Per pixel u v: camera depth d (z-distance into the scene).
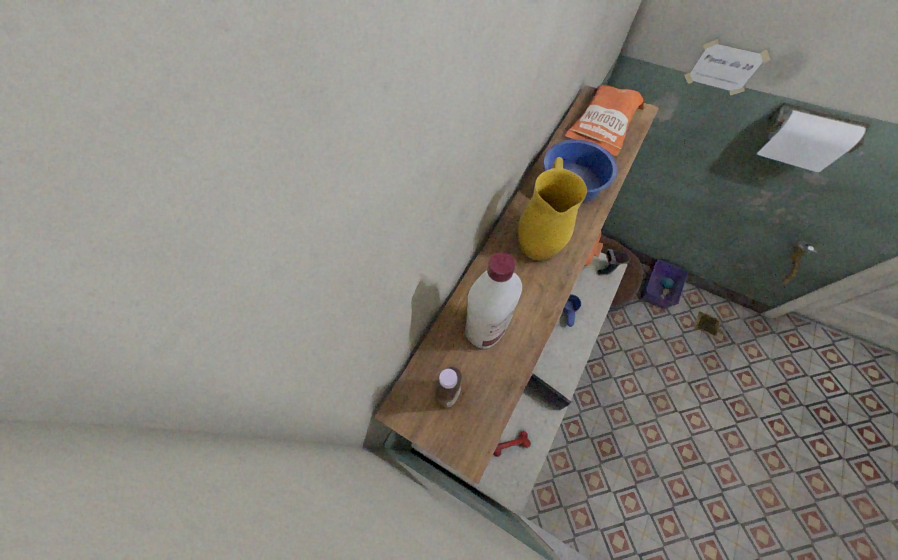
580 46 0.777
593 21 0.776
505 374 0.675
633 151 0.916
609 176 0.818
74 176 0.130
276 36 0.171
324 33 0.194
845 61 1.228
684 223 2.046
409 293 0.527
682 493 1.875
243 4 0.153
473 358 0.690
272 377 0.306
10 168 0.117
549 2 0.480
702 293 2.373
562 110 0.945
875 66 1.206
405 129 0.311
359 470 0.462
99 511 0.129
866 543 1.776
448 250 0.604
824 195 1.574
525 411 1.362
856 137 1.282
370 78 0.242
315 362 0.364
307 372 0.358
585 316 1.524
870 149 1.378
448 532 0.432
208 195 0.178
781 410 2.041
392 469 0.647
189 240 0.180
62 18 0.112
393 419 0.645
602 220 0.823
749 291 2.202
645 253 2.399
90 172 0.134
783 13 1.207
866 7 1.119
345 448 0.556
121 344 0.174
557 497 1.882
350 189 0.281
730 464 1.928
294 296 0.281
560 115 0.953
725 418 2.029
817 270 1.870
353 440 0.626
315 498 0.267
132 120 0.137
